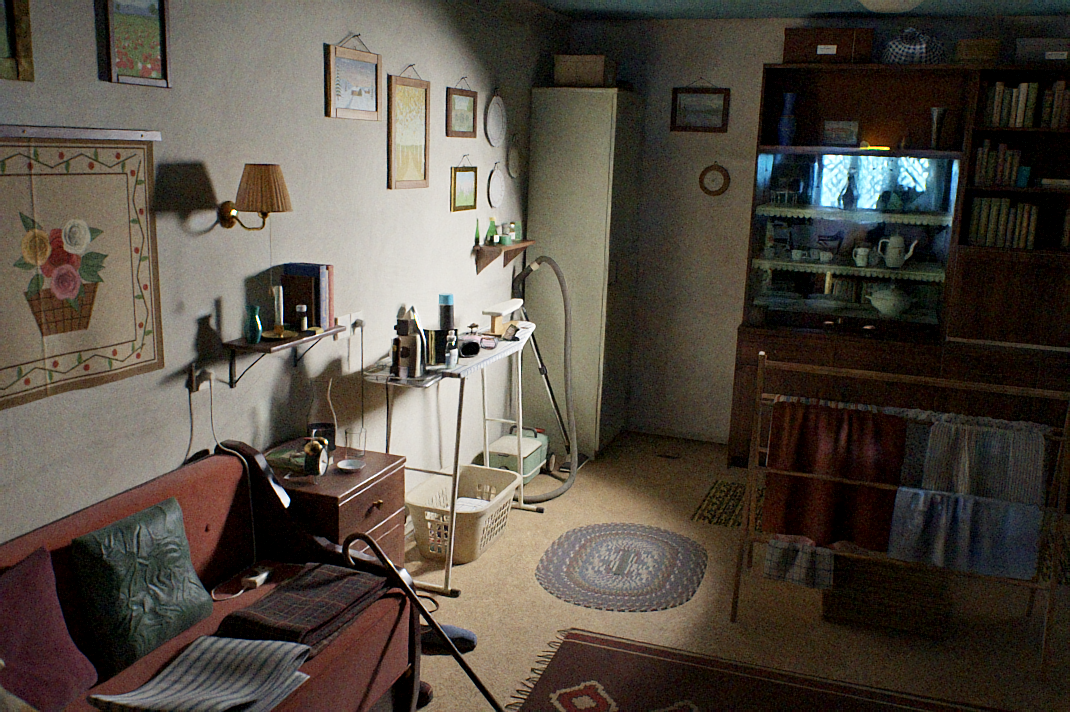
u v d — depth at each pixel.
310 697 2.268
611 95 4.906
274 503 2.861
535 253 5.207
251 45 2.903
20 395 2.236
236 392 3.013
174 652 2.361
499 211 4.868
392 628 2.644
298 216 3.227
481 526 3.929
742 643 3.387
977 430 3.303
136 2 2.447
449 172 4.277
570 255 5.140
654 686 3.087
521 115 5.010
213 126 2.782
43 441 2.328
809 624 3.543
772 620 3.563
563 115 5.012
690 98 5.414
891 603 3.461
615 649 3.307
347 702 2.448
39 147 2.214
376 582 2.642
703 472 5.185
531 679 3.110
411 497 4.020
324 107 3.303
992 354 4.673
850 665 3.267
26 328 2.235
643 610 3.595
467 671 2.666
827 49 4.843
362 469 3.121
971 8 4.586
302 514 2.930
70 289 2.347
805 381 5.008
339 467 3.084
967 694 3.114
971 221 4.794
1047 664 3.189
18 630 1.997
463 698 2.990
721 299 5.571
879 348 4.852
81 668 2.121
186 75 2.655
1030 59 4.555
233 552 2.815
